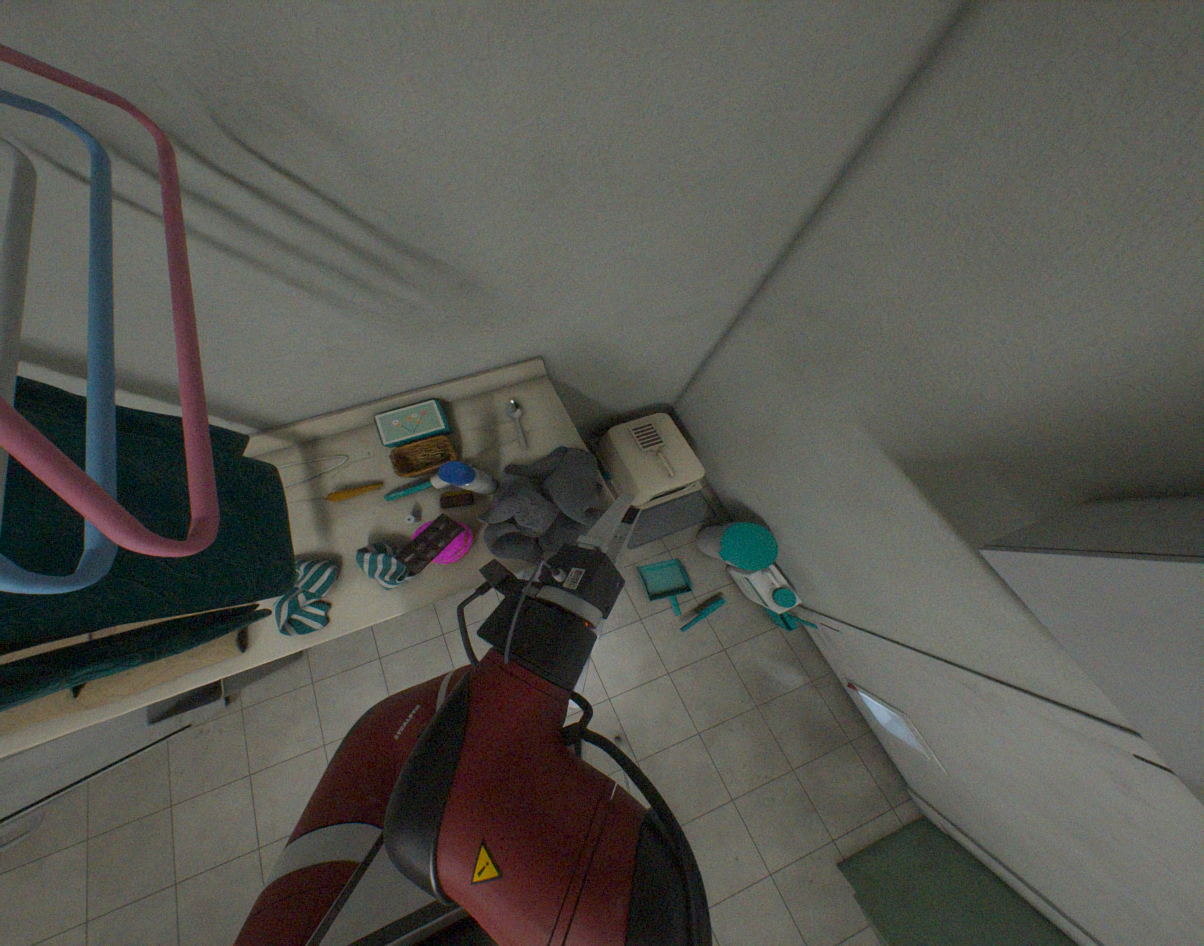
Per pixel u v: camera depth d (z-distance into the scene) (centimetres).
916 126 46.3
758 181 52.3
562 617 25.9
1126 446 42.4
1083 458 46.3
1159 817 57.7
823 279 68.2
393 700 46.4
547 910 14.5
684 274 68.6
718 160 46.6
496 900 15.1
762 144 46.5
